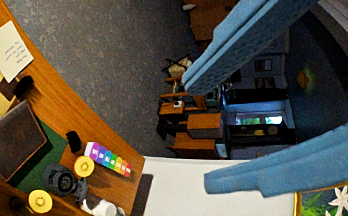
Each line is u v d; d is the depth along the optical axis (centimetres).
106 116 147.5
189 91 9.9
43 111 31.2
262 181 5.1
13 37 22.6
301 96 345.9
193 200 70.6
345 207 37.6
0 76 21.1
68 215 32.9
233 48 6.8
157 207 73.9
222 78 9.0
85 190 29.8
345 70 136.6
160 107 238.4
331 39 157.2
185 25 365.5
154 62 231.0
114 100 158.2
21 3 65.7
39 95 30.3
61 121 35.7
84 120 42.5
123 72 171.4
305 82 278.8
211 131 204.5
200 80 8.9
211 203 67.0
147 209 74.7
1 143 20.2
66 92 37.4
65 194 30.0
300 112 361.4
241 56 7.4
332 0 116.5
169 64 275.2
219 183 7.0
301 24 261.1
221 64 7.8
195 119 215.8
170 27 286.9
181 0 355.2
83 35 122.0
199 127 206.7
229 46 6.7
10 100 23.6
